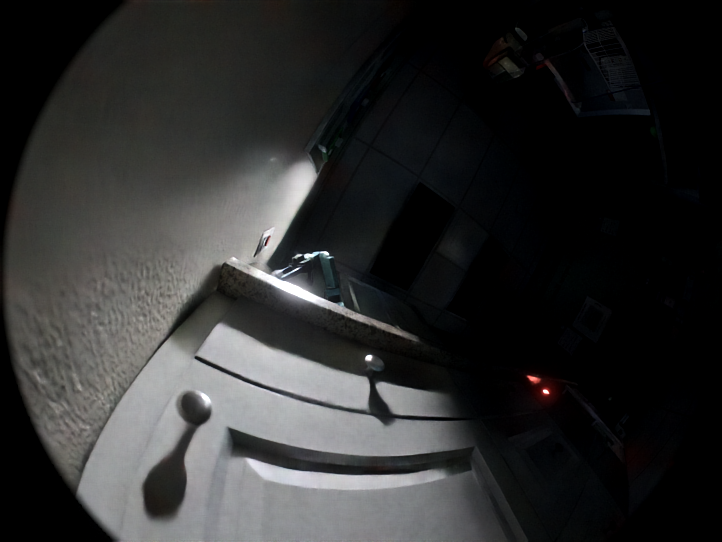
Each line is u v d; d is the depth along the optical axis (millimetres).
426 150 1954
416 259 2370
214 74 72
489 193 2229
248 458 109
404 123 1820
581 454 214
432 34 1364
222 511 54
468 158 2041
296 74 172
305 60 162
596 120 1160
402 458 173
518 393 466
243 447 116
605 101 1069
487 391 404
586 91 1304
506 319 3034
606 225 1625
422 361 418
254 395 165
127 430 55
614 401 847
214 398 135
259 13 52
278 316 307
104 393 51
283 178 427
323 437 162
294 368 230
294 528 66
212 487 65
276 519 67
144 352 118
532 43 232
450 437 225
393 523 91
